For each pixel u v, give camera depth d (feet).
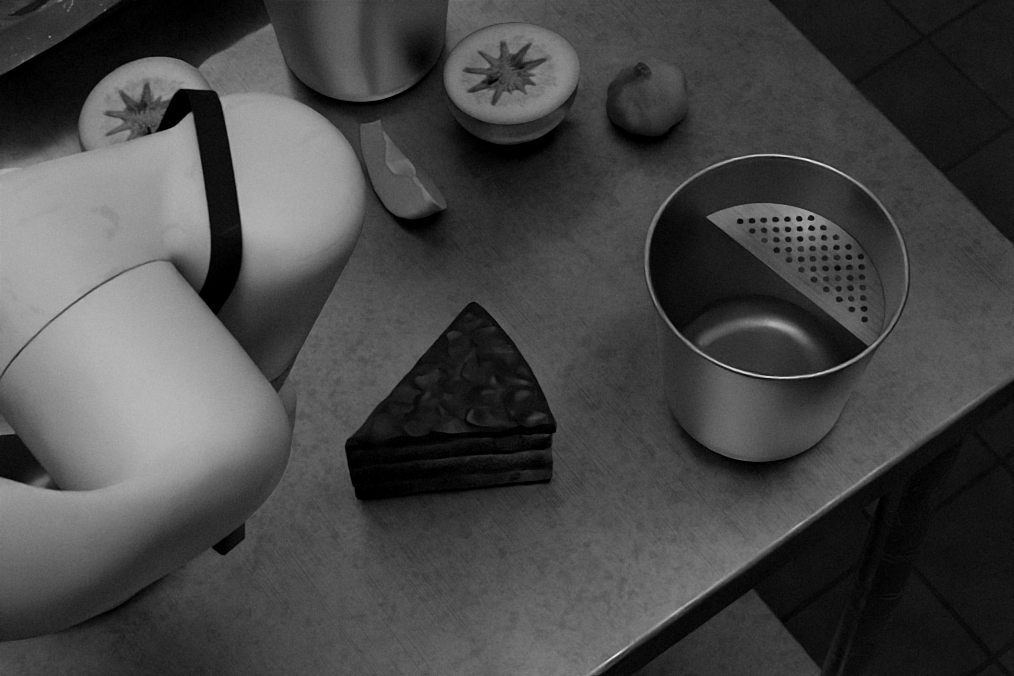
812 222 3.372
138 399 2.053
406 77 3.821
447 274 3.687
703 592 3.369
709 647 5.578
